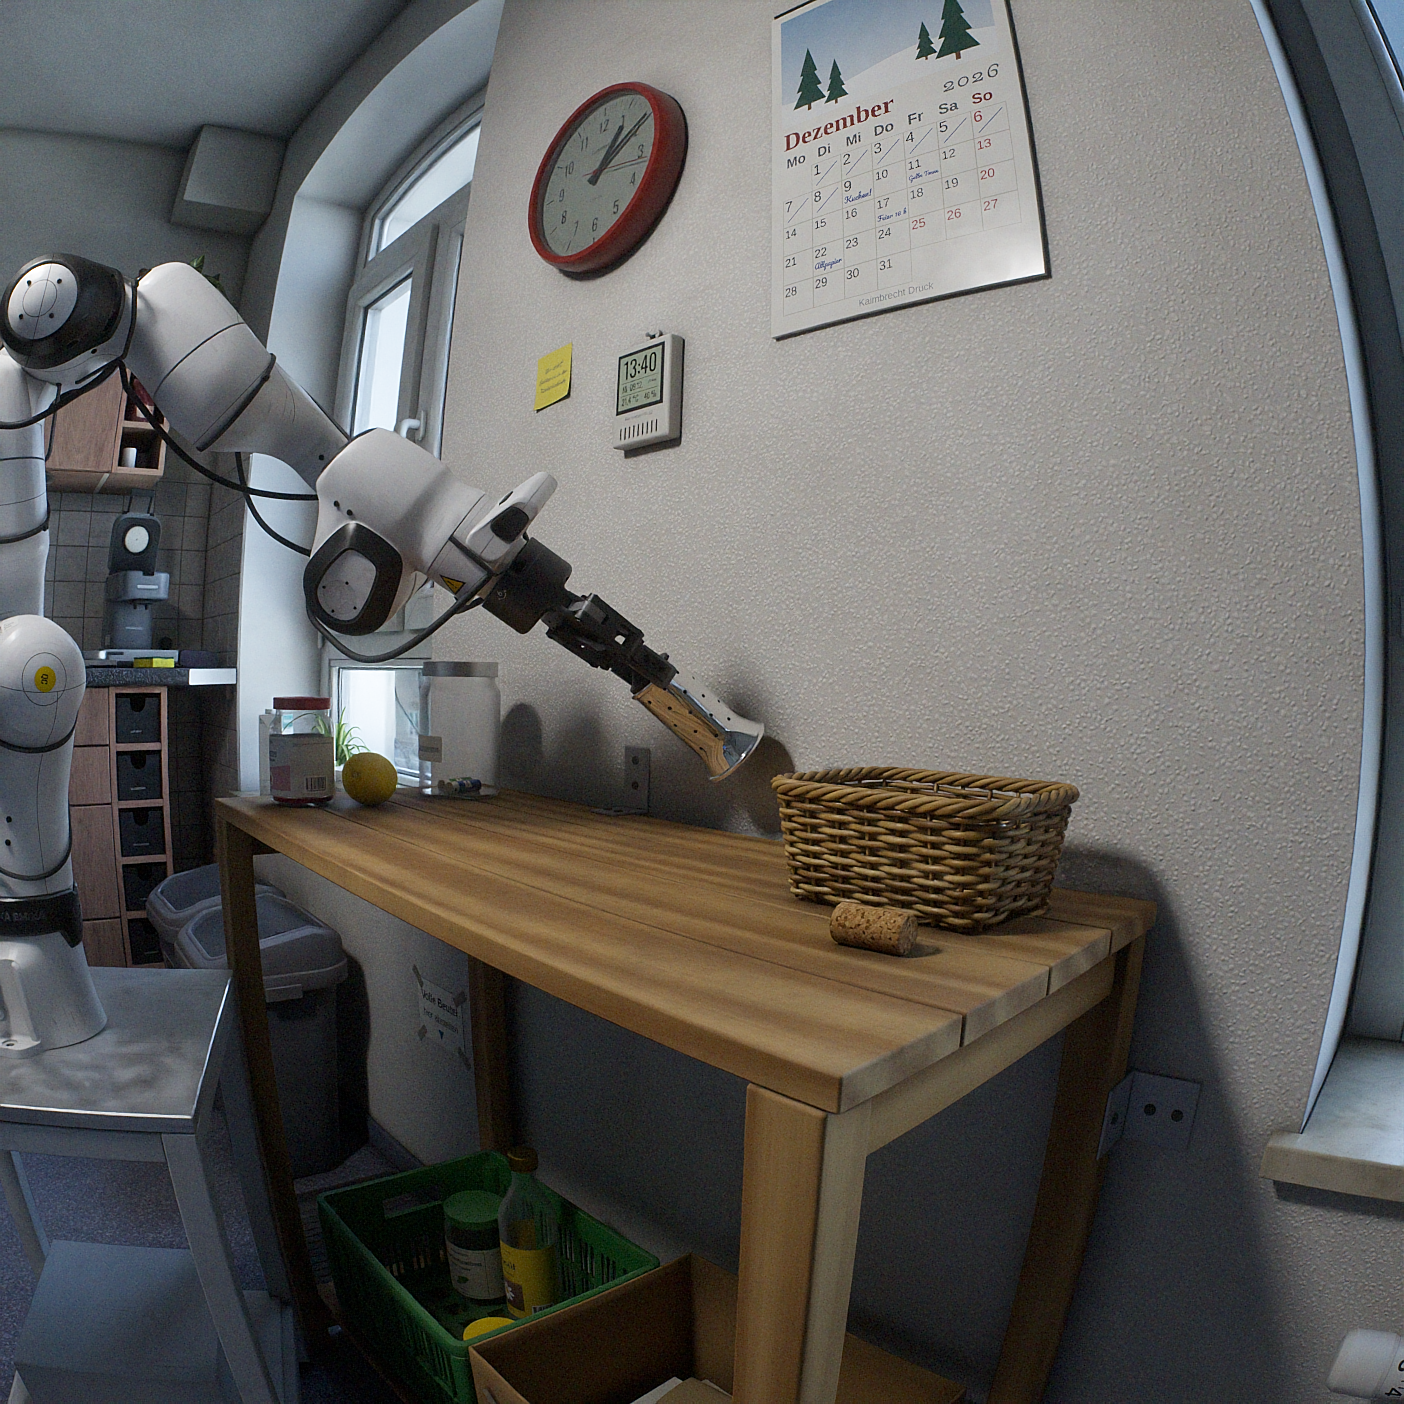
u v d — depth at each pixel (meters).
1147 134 0.579
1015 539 0.703
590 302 1.087
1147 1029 0.622
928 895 0.545
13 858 0.626
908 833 0.552
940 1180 0.750
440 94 1.806
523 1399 0.627
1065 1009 0.534
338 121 1.892
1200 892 0.597
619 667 0.857
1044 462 0.681
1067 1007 0.536
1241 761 0.576
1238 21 0.495
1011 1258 0.692
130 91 1.738
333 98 1.959
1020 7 0.638
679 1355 0.888
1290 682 0.549
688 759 0.971
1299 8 0.607
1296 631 0.544
